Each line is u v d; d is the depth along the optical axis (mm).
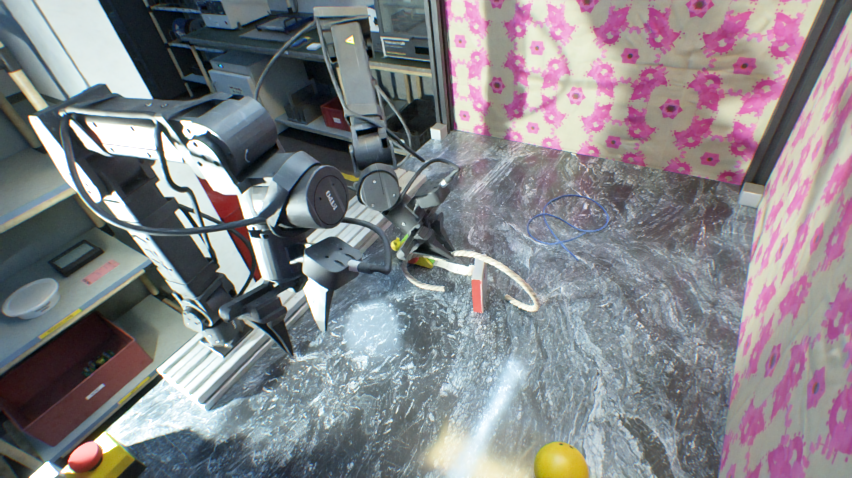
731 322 750
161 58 3973
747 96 901
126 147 461
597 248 917
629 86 1014
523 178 1134
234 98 426
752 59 859
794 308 509
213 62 3211
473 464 626
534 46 1076
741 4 817
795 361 452
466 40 1165
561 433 645
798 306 498
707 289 807
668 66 946
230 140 387
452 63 1231
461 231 1007
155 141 402
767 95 882
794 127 854
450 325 813
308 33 2775
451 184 1151
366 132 756
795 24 794
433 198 706
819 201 550
